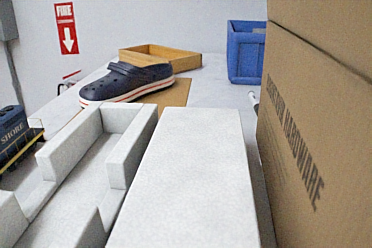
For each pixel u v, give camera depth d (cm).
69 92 73.1
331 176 15.4
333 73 15.8
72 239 20.5
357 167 12.3
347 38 13.5
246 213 23.4
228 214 23.4
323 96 17.4
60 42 121.3
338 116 14.9
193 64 89.8
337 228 13.9
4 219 23.8
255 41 70.1
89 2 111.6
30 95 136.9
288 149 26.0
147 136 40.7
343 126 14.2
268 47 38.6
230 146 33.7
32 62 127.7
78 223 22.1
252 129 52.6
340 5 13.7
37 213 29.3
